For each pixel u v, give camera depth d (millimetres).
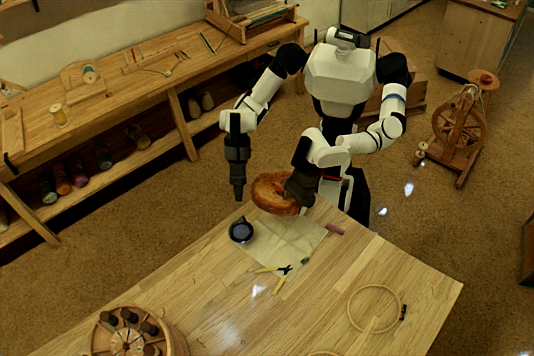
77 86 1363
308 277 781
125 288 1052
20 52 1156
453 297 751
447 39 3233
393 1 4267
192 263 733
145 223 1455
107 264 1126
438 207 1944
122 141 1720
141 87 1529
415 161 2243
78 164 1366
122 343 362
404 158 2335
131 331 399
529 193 2060
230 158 853
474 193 2063
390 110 1047
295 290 735
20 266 812
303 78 2840
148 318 454
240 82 2464
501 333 1143
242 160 877
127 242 1299
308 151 833
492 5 2971
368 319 680
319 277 787
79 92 1330
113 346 345
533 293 1344
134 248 1284
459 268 1532
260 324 618
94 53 1633
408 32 4353
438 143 2514
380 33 4226
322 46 1228
